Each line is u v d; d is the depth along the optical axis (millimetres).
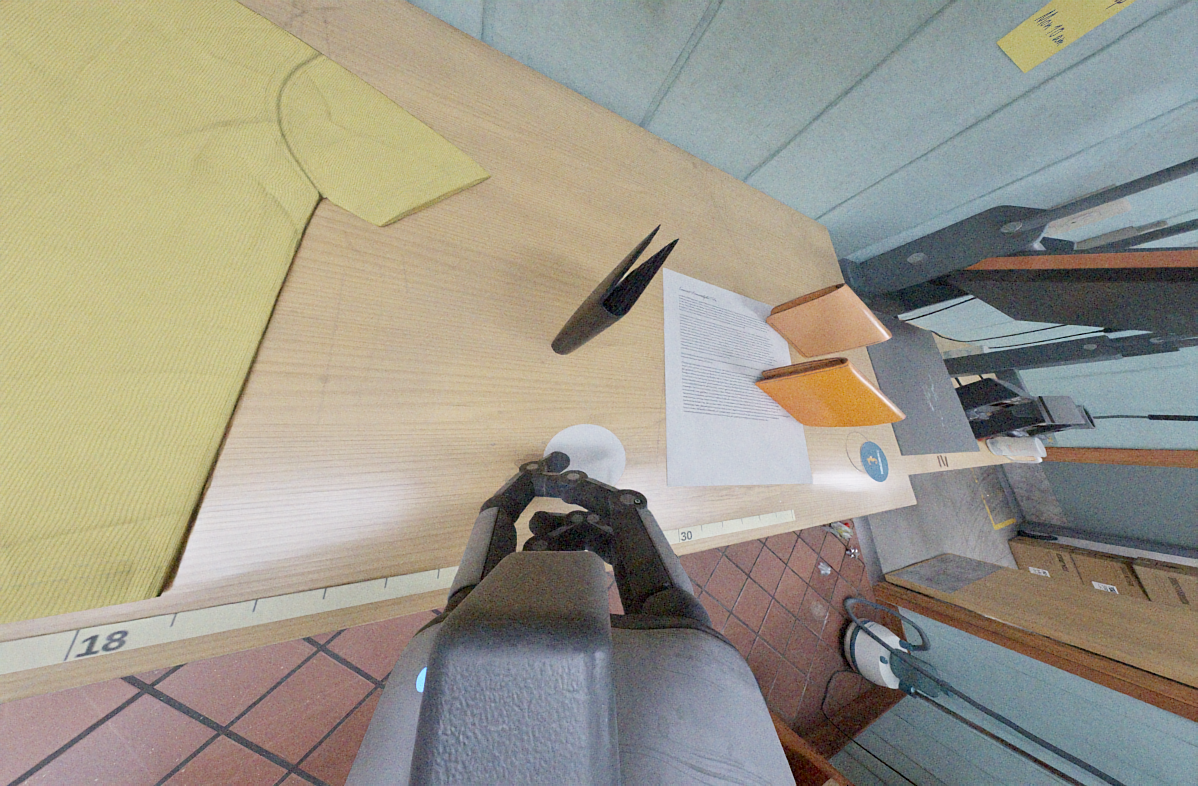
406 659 67
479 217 231
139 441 124
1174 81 322
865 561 1644
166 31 172
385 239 195
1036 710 1144
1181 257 303
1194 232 559
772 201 475
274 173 175
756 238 416
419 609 149
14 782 502
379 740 56
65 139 140
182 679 600
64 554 108
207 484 131
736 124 370
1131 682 996
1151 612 1355
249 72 185
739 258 381
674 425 254
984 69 313
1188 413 973
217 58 179
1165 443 999
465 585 86
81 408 120
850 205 499
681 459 247
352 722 681
